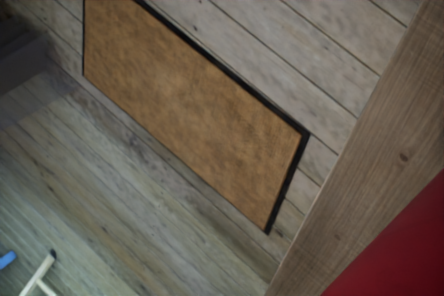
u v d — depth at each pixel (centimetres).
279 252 214.7
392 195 48.7
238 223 221.4
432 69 40.8
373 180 49.2
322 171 180.5
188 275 265.1
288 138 180.4
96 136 253.5
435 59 40.3
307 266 60.4
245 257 229.9
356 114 161.6
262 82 177.2
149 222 262.8
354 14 146.4
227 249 234.9
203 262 251.4
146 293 301.5
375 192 49.7
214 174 212.9
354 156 49.1
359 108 159.9
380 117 45.5
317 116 170.5
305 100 170.3
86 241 314.9
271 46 168.0
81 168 276.6
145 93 213.9
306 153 180.8
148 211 258.4
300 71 166.8
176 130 213.6
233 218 221.7
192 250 252.0
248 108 184.6
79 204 297.5
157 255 273.7
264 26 165.9
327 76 161.1
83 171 276.9
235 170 204.2
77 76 238.7
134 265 293.9
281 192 196.4
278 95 175.8
